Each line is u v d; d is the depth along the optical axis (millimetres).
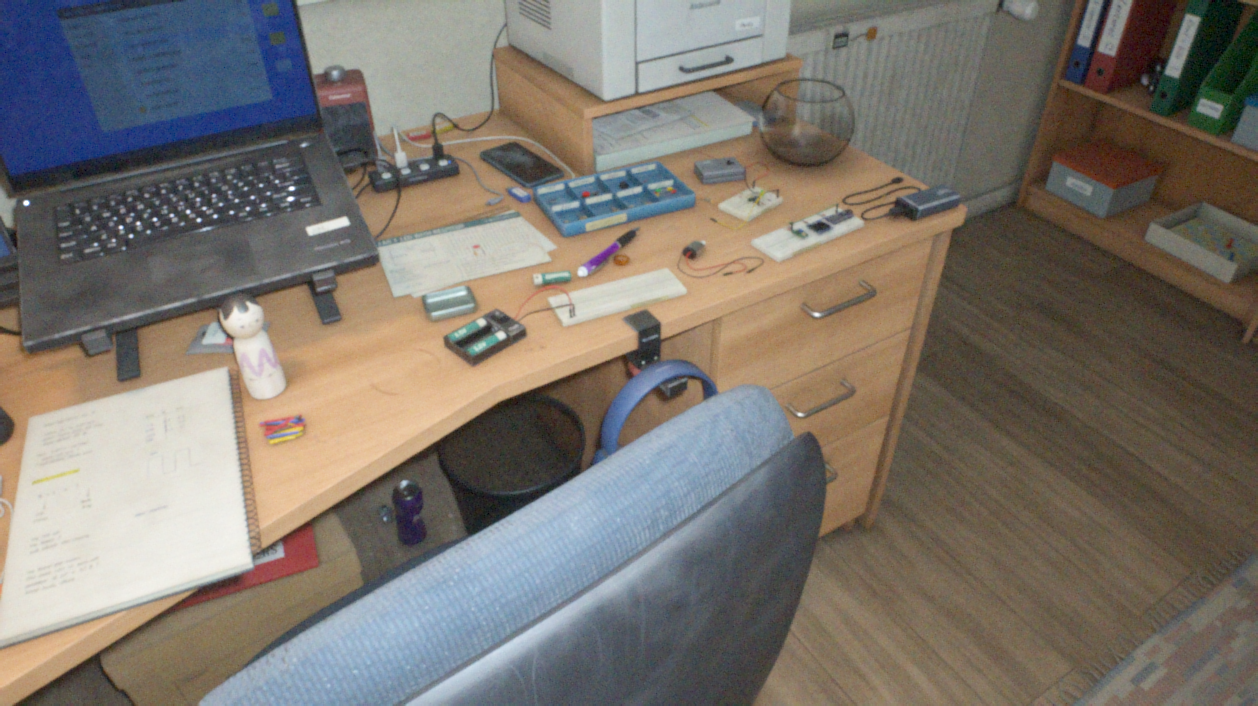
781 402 1271
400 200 1252
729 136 1413
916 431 1925
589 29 1203
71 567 711
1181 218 2476
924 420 1953
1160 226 2369
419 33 1469
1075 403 1997
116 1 861
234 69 957
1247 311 2237
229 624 1268
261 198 959
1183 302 2330
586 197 1230
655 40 1229
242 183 974
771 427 466
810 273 1106
